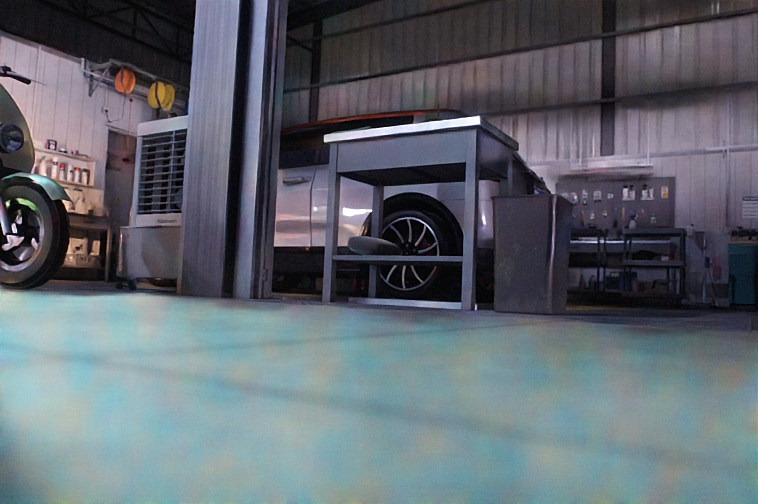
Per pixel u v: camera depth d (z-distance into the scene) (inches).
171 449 8.62
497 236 86.34
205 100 105.88
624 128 367.91
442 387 15.42
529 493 7.38
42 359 17.14
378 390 14.54
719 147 320.62
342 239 171.19
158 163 130.06
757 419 12.75
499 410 12.66
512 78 407.71
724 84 339.82
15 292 76.81
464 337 33.40
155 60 509.52
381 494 7.13
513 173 163.33
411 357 22.13
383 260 95.78
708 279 333.76
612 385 17.04
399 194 161.41
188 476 7.46
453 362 21.11
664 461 9.10
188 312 47.11
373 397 13.56
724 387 17.52
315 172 178.43
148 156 132.01
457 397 14.03
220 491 6.97
